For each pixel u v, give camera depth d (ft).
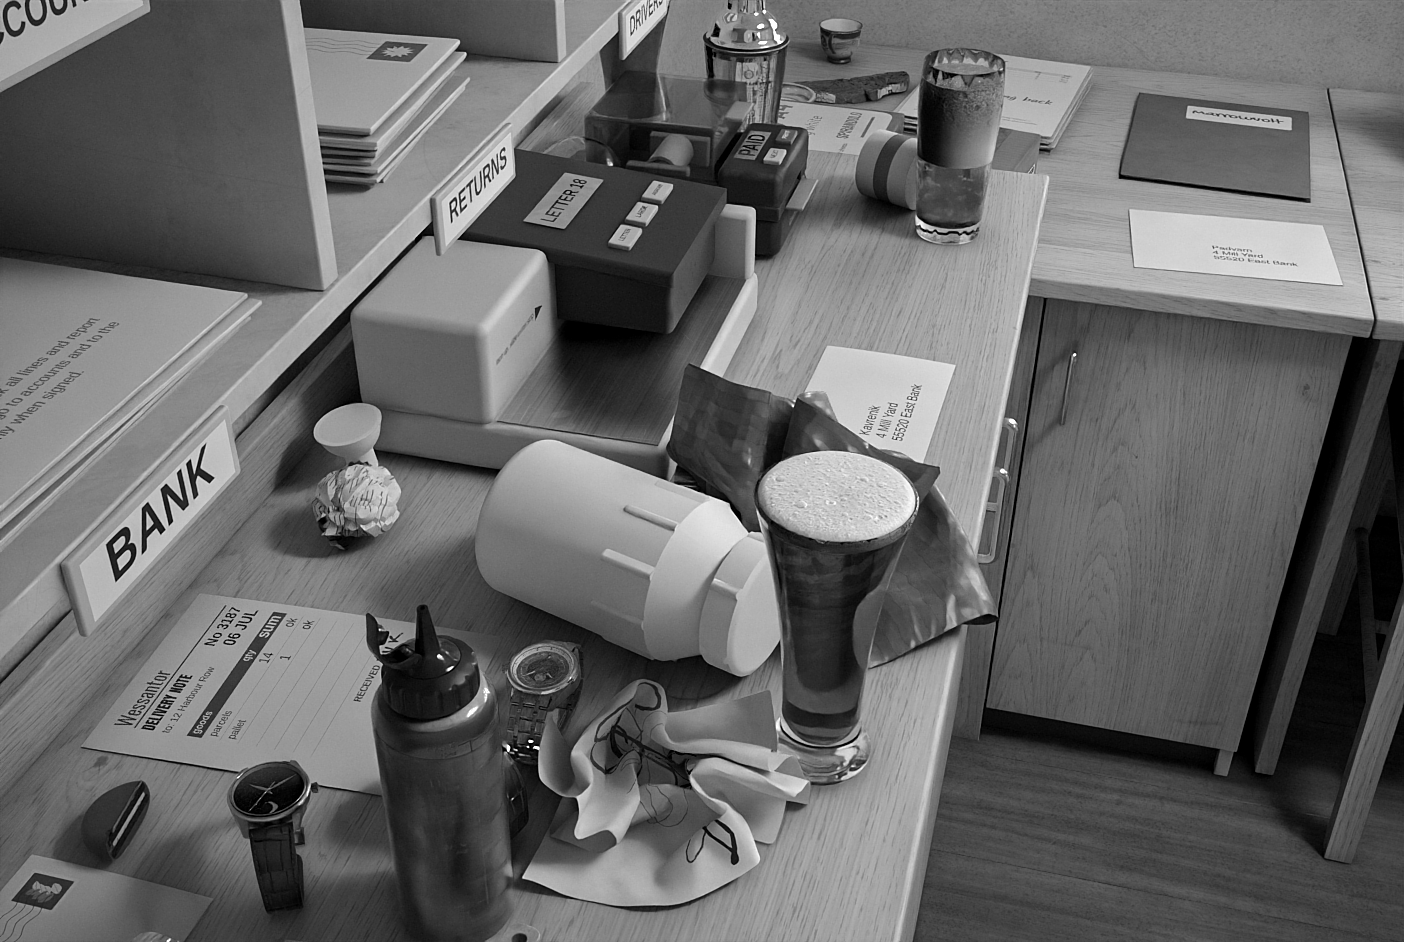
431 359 3.590
